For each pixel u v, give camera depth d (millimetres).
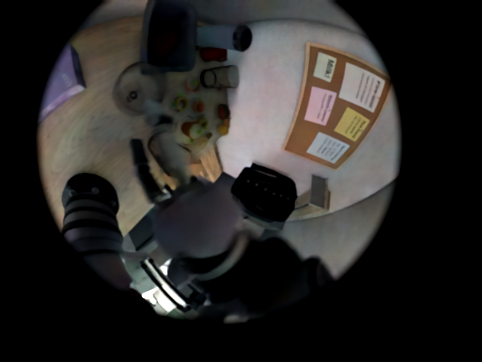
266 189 764
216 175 1557
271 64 384
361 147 205
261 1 94
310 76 288
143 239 448
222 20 247
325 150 426
